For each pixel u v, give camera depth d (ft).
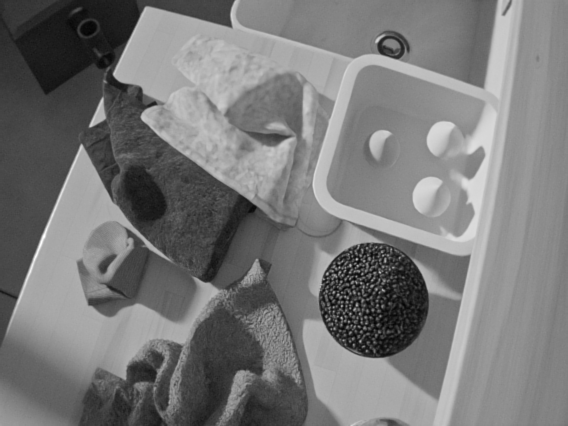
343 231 2.545
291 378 2.331
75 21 5.373
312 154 2.635
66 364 2.333
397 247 2.531
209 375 2.297
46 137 5.934
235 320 2.382
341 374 2.360
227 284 2.460
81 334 2.373
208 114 2.580
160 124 2.555
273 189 2.455
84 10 5.463
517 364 0.963
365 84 2.630
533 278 1.010
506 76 1.171
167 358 2.174
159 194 2.443
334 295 2.227
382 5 4.305
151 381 2.224
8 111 6.018
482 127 2.596
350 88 2.499
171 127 2.564
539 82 1.136
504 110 1.122
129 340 2.374
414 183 2.606
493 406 0.940
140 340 2.376
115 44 6.220
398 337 2.192
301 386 2.324
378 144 2.447
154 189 2.443
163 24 2.844
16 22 5.093
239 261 2.491
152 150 2.508
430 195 2.389
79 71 6.160
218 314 2.350
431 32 4.246
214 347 2.335
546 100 1.124
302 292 2.459
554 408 0.940
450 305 2.459
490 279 1.008
